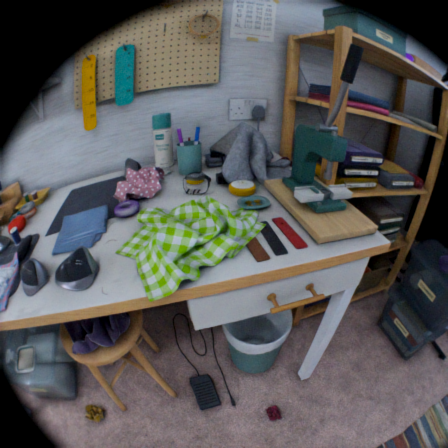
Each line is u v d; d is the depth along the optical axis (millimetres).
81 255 358
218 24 518
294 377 1002
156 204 580
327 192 533
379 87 889
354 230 487
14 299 308
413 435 701
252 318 1065
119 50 470
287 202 560
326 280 508
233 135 699
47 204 610
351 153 723
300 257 446
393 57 512
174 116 757
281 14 565
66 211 559
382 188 883
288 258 442
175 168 778
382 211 999
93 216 511
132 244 452
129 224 509
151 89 639
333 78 538
